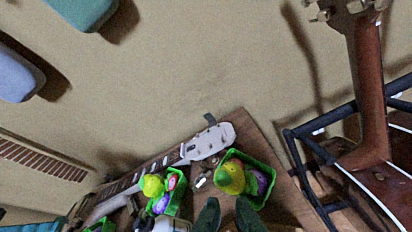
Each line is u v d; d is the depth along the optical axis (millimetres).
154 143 547
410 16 377
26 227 228
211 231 135
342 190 445
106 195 468
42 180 598
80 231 439
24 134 449
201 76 406
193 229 131
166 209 294
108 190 484
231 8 317
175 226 239
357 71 257
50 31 302
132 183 428
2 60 267
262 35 360
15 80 287
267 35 361
